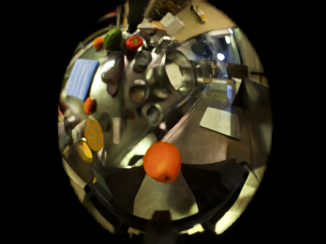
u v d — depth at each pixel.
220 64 2.039
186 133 0.238
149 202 0.080
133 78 0.209
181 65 0.306
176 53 0.225
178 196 0.084
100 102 0.133
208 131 0.192
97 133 0.096
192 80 0.320
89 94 0.076
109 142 0.183
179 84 0.336
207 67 1.172
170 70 0.280
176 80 0.321
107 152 0.174
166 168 0.059
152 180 0.140
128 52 0.146
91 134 0.076
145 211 0.052
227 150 0.098
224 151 0.104
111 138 0.189
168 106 0.353
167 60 0.264
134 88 0.219
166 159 0.063
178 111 0.352
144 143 0.255
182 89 0.349
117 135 0.181
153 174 0.058
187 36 0.702
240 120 0.106
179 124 0.284
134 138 0.264
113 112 0.185
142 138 0.281
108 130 0.177
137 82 0.204
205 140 0.174
